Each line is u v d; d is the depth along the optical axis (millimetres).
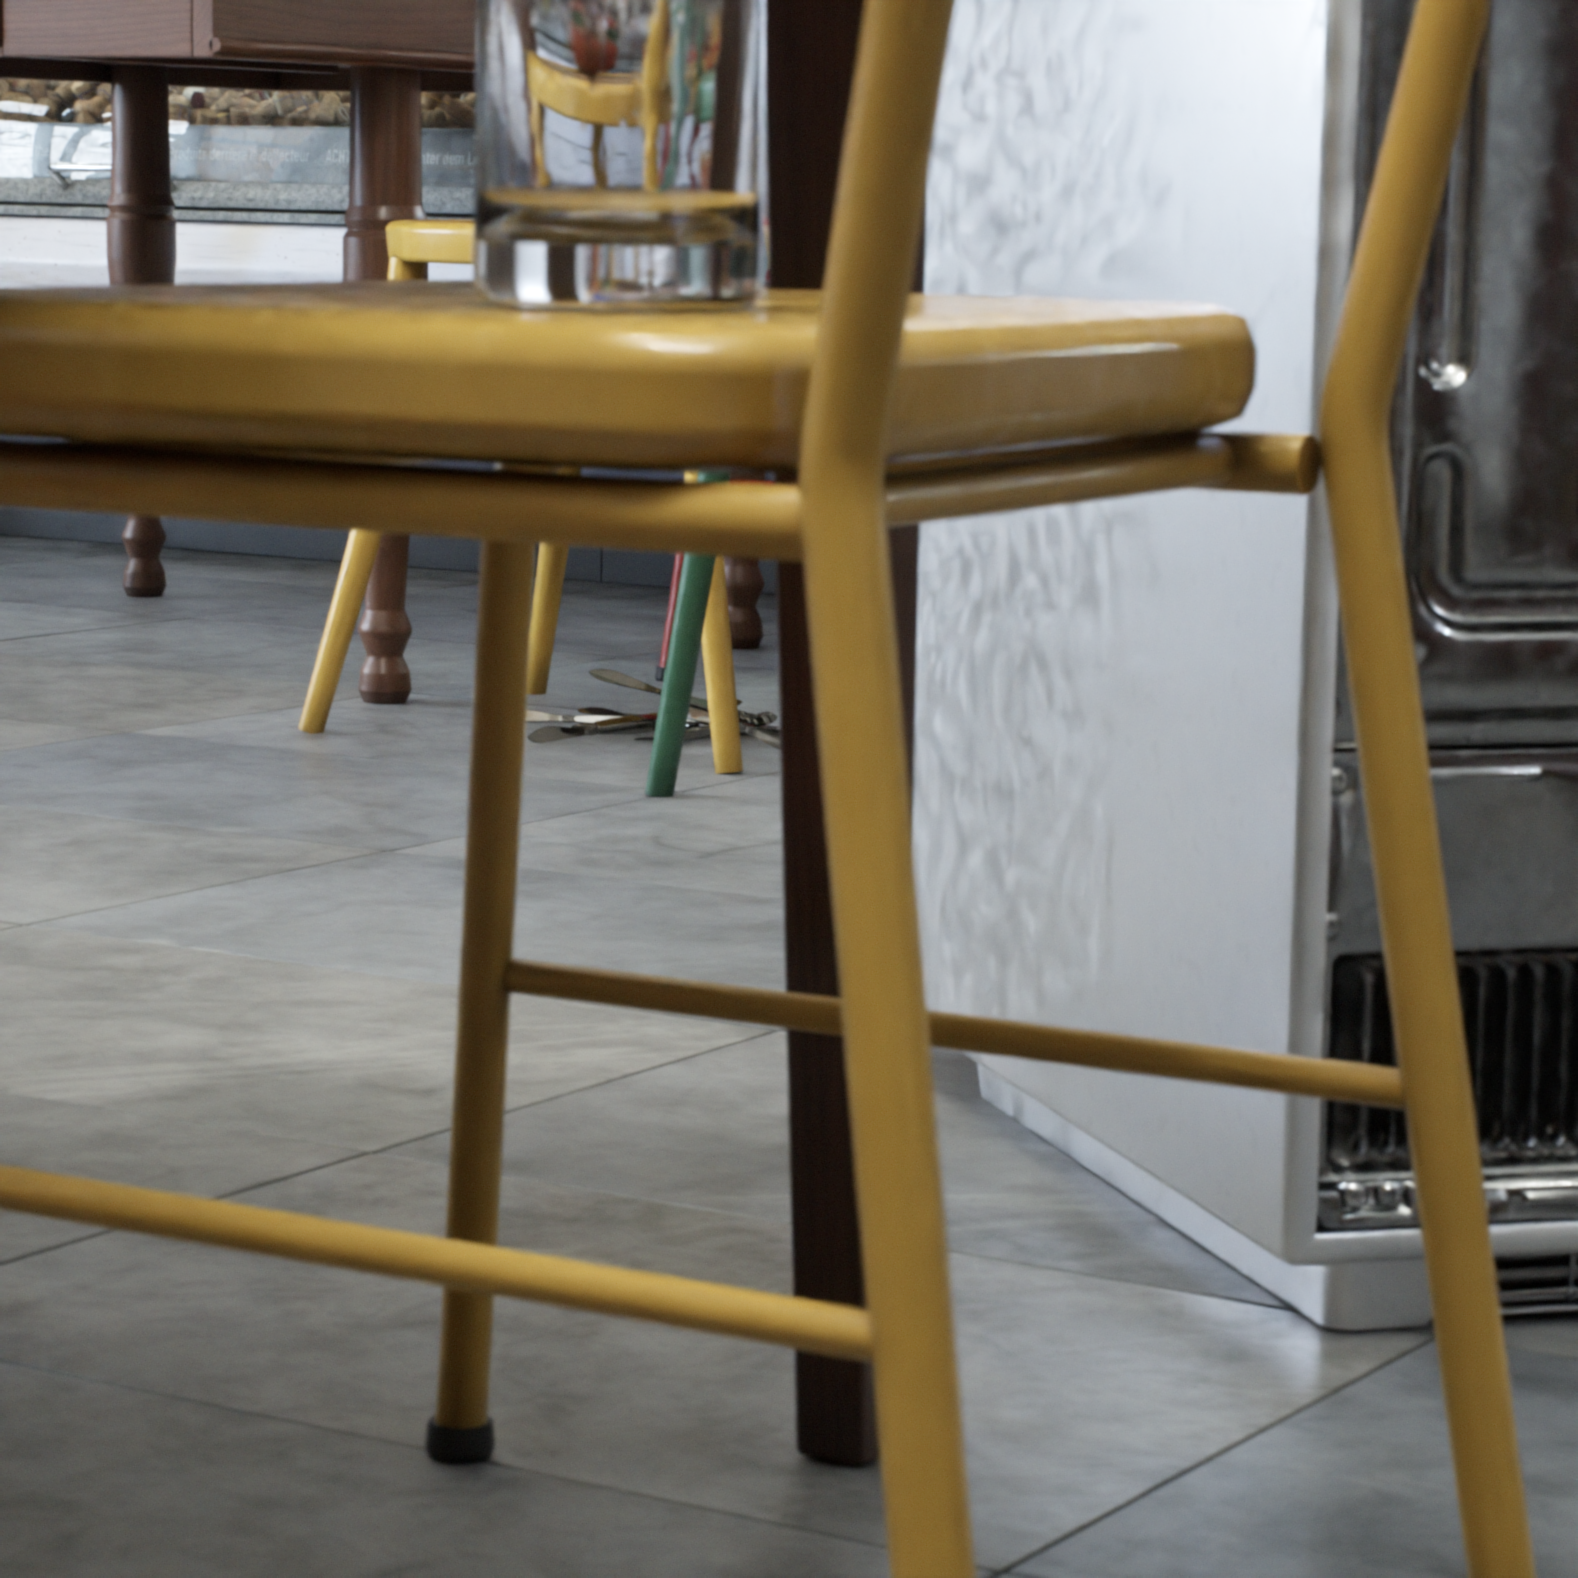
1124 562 2043
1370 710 1433
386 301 1303
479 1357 1682
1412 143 1403
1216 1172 1946
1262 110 1863
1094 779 2091
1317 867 1846
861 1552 1590
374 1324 1892
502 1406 1771
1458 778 1871
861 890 1123
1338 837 1862
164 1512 1626
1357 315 1415
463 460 1195
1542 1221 1916
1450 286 1840
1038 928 2179
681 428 1152
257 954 2778
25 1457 1693
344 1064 2439
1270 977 1877
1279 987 1867
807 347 1163
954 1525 1128
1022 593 2190
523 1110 2327
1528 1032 1917
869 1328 1134
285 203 5397
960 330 1238
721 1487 1667
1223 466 1423
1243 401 1409
